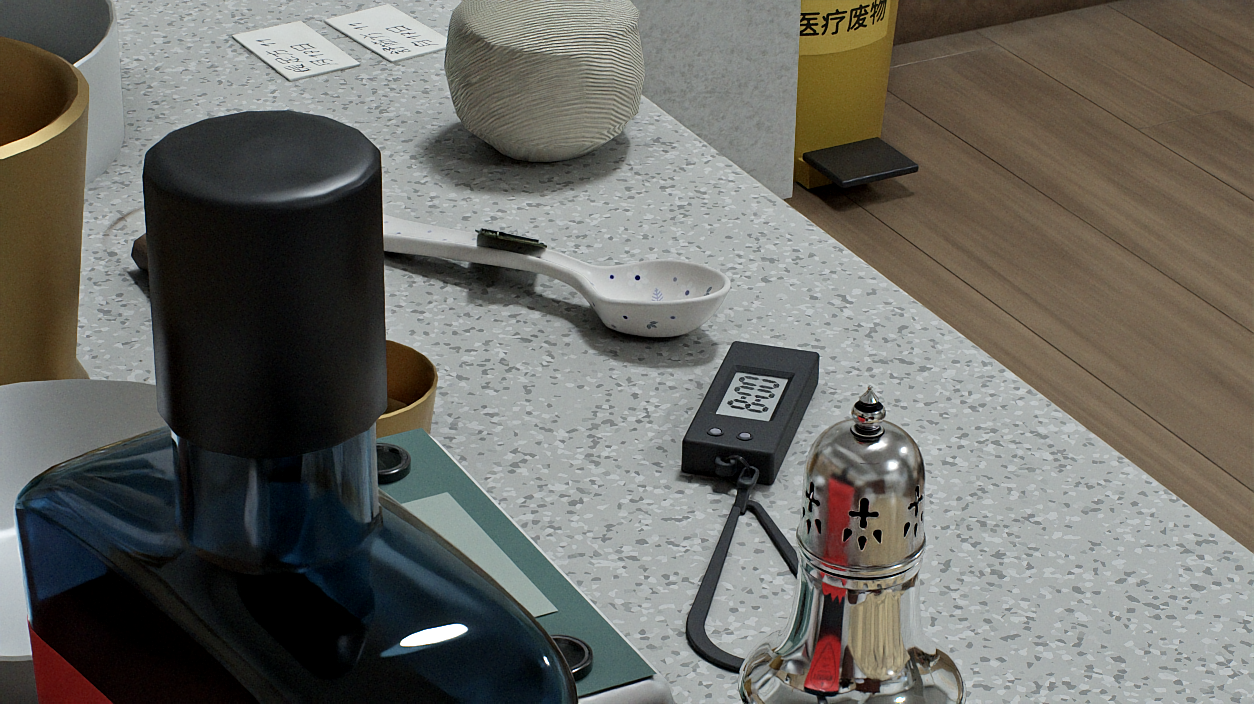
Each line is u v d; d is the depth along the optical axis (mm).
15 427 791
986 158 3151
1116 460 919
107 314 992
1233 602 851
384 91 1154
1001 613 845
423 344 977
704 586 851
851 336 987
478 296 1007
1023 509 894
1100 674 819
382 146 1110
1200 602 851
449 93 1153
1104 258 2952
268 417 550
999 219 3025
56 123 851
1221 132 3218
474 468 909
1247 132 3219
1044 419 941
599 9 1079
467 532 819
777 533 876
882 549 703
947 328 992
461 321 991
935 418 940
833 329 991
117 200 1067
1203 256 2959
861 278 1023
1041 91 3306
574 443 923
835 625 713
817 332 989
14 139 911
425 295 1007
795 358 949
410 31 1203
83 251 1032
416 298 1005
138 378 955
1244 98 3298
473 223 1055
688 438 904
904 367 969
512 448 920
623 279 997
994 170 3126
